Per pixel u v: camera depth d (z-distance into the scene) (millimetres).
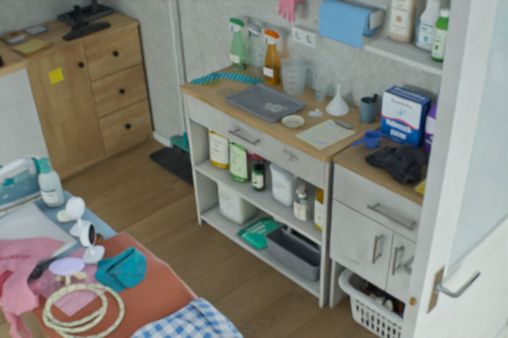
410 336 1540
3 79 3019
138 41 3648
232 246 3153
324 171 2346
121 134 3852
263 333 2659
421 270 1406
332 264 2615
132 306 1617
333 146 2335
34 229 1894
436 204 1286
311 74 2719
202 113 2807
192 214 3387
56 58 3308
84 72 3473
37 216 1942
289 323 2703
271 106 2607
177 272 3001
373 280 2421
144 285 1683
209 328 1526
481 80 1179
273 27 2768
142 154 3925
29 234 1875
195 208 3432
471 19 1048
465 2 1031
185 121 3706
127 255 1745
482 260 1680
